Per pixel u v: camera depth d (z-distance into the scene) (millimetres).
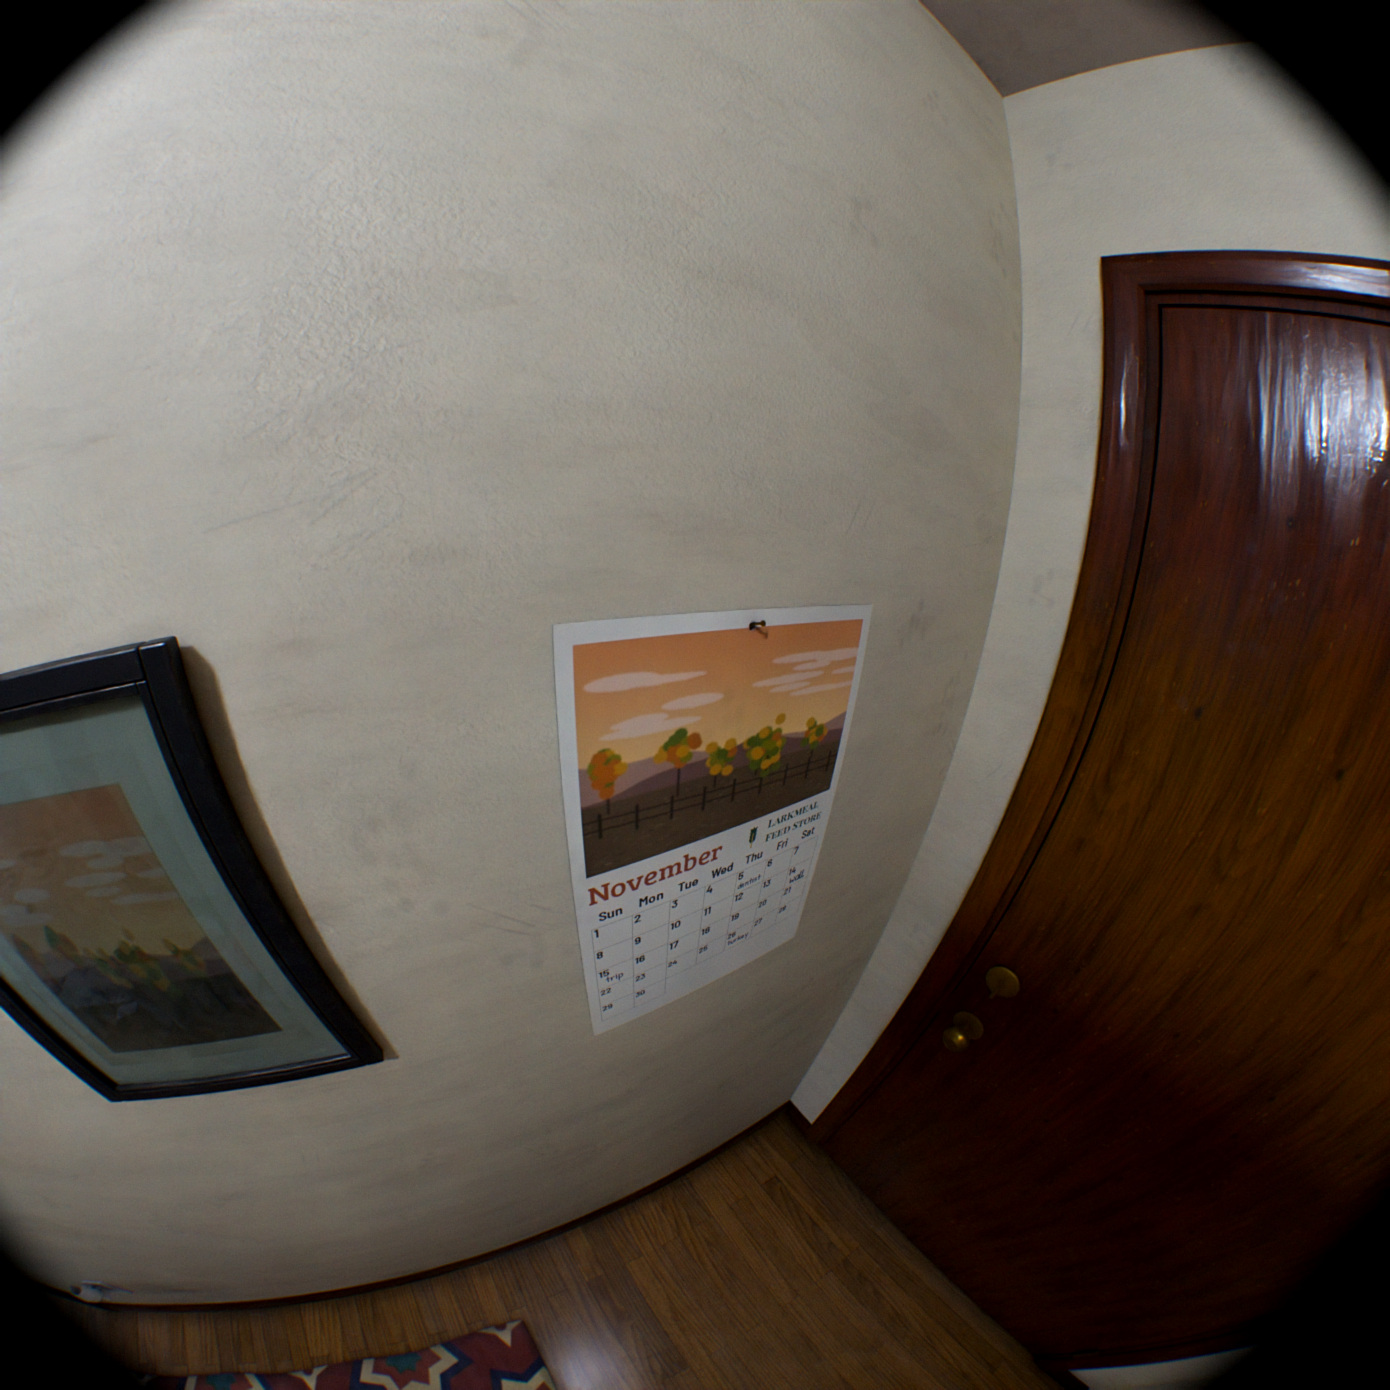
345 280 127
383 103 87
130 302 75
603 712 275
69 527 95
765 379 255
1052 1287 320
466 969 296
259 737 179
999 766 562
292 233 103
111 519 108
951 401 358
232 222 85
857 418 305
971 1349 339
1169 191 162
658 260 192
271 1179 248
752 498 284
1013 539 494
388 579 193
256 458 140
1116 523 369
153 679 129
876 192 230
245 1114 218
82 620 111
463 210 136
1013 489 476
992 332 361
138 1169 149
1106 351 311
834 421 295
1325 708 199
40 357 57
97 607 114
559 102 123
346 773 210
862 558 360
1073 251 293
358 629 192
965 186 268
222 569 147
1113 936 413
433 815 246
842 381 285
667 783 323
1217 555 283
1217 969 284
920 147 226
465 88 99
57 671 99
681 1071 569
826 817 460
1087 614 420
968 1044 567
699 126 158
